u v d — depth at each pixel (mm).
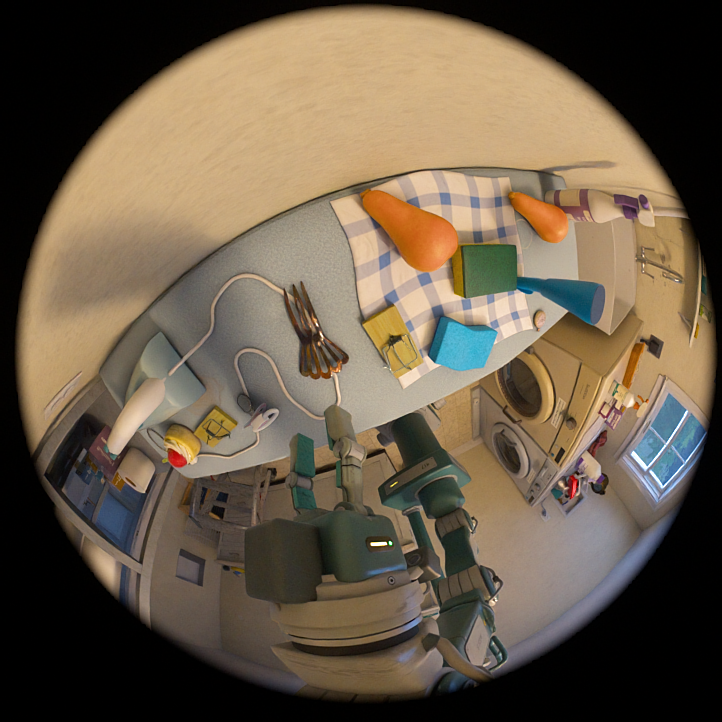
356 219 217
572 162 115
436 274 263
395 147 123
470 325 301
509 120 64
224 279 218
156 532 191
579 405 584
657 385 367
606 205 112
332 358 290
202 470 349
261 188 121
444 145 127
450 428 1783
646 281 356
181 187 60
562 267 293
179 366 204
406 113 70
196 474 353
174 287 202
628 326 490
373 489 1342
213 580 942
